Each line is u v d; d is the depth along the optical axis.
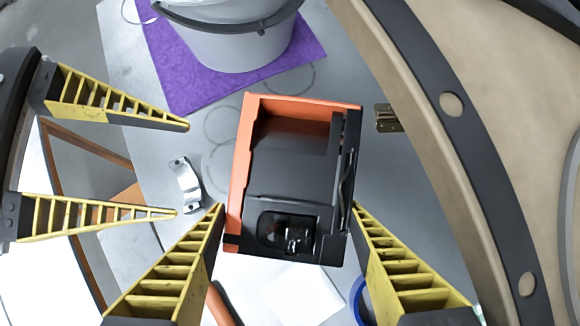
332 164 0.158
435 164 0.089
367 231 0.138
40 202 0.123
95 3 1.483
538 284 0.077
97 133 1.431
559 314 0.079
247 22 0.357
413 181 0.538
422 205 0.536
